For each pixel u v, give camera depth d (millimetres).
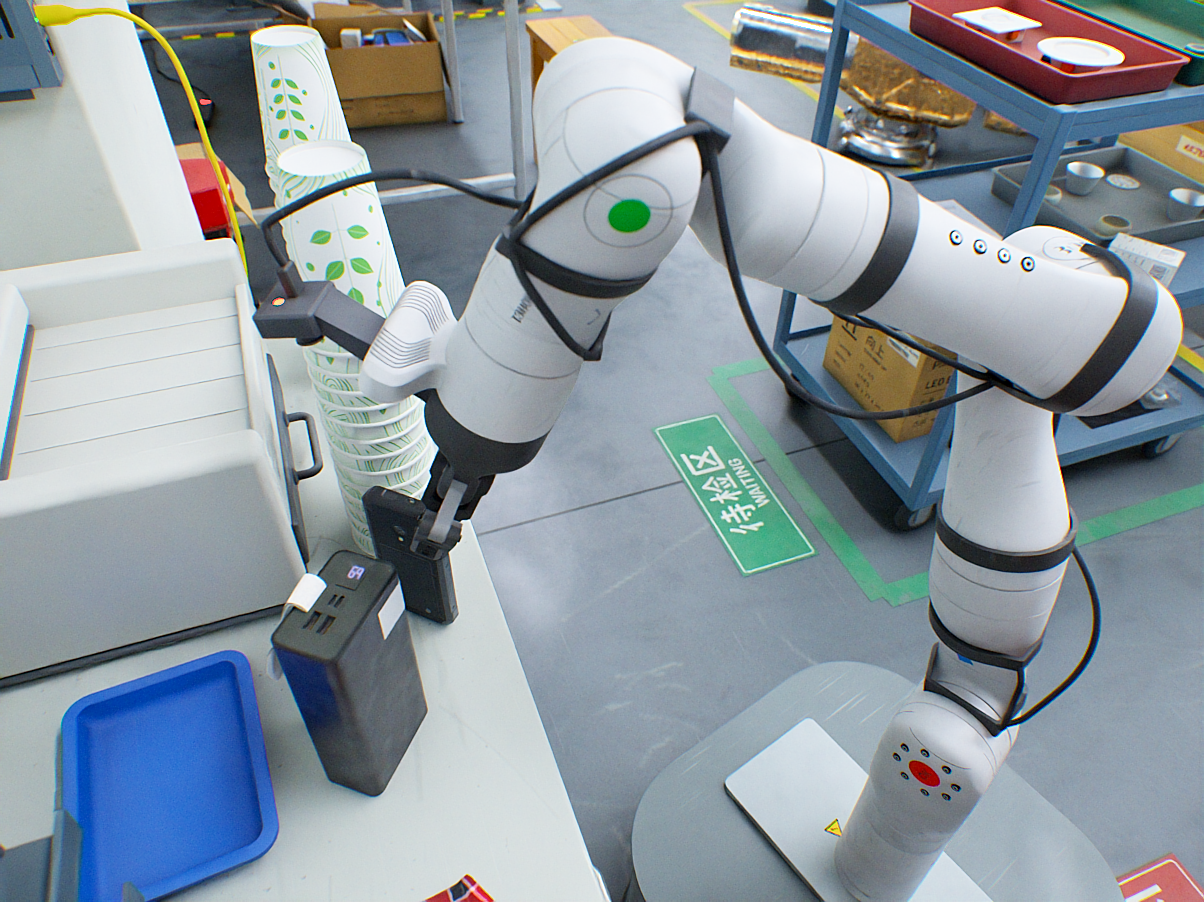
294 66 685
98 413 662
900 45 1382
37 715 615
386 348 464
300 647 474
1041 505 598
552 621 1579
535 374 450
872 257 418
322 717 516
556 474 1862
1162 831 1320
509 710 626
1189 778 1384
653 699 1466
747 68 3072
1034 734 1435
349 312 485
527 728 616
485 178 2531
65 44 761
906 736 751
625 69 367
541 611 1595
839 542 1736
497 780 587
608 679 1493
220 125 3164
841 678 1159
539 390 460
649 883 960
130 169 931
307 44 683
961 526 617
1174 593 1662
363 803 573
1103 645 1569
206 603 639
